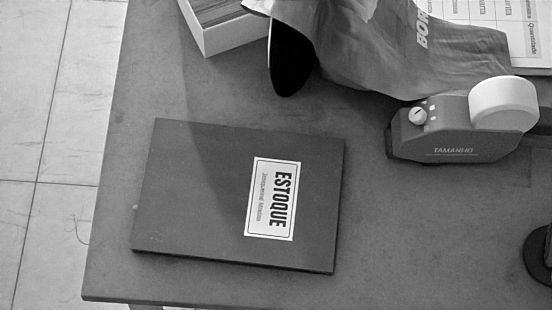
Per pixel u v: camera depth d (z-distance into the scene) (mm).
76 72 2033
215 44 1079
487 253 996
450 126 959
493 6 1130
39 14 2098
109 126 1053
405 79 1005
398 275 982
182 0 1090
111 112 1061
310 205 997
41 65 2039
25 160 1935
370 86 973
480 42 1088
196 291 969
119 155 1037
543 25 1118
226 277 977
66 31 2079
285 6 930
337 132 1056
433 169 1039
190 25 1100
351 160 1041
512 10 1128
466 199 1023
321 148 1028
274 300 967
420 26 1078
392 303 968
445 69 1057
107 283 970
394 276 982
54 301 1803
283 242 977
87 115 1986
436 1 1132
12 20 2089
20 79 2021
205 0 1069
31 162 1934
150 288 969
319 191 1005
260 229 983
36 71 2031
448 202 1021
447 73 1052
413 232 1004
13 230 1866
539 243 990
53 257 1843
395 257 991
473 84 1027
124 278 973
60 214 1884
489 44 1086
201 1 1069
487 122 950
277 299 967
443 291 976
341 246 995
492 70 1068
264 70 1091
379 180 1031
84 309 1797
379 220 1010
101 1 2118
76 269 1833
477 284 980
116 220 1002
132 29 1111
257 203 996
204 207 993
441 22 1096
